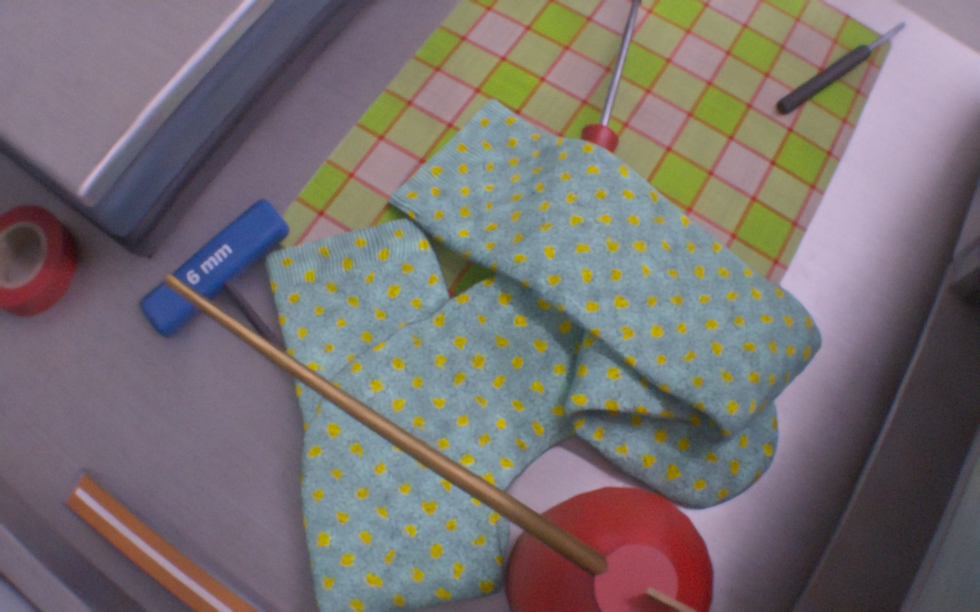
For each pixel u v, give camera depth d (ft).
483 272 1.359
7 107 1.118
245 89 1.337
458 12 1.544
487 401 1.257
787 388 1.309
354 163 1.427
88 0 1.188
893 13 1.593
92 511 1.131
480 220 1.325
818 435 1.282
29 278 1.295
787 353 1.223
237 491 1.243
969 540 0.744
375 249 1.343
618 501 0.948
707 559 0.943
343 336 1.296
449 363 1.259
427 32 1.543
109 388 1.296
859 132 1.482
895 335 1.342
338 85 1.499
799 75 1.508
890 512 1.154
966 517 0.779
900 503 1.158
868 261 1.389
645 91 1.485
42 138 1.097
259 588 1.191
